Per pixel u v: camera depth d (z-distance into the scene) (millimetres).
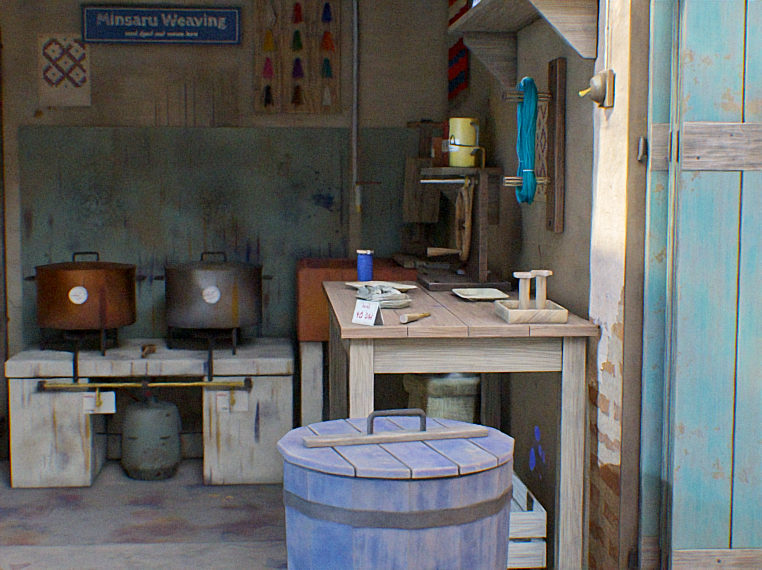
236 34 4772
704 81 2310
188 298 4379
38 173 4765
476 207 3379
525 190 2934
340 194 4876
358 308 2621
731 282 2349
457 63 4581
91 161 4778
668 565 2411
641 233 2436
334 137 4853
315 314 4343
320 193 4868
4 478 4450
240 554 3578
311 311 4341
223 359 4321
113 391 4733
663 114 2401
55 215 4785
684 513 2384
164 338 4865
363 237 4899
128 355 4398
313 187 4864
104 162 4783
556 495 2684
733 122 2321
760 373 2368
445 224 4924
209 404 4339
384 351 2592
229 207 4842
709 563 2394
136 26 4735
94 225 4801
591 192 2684
